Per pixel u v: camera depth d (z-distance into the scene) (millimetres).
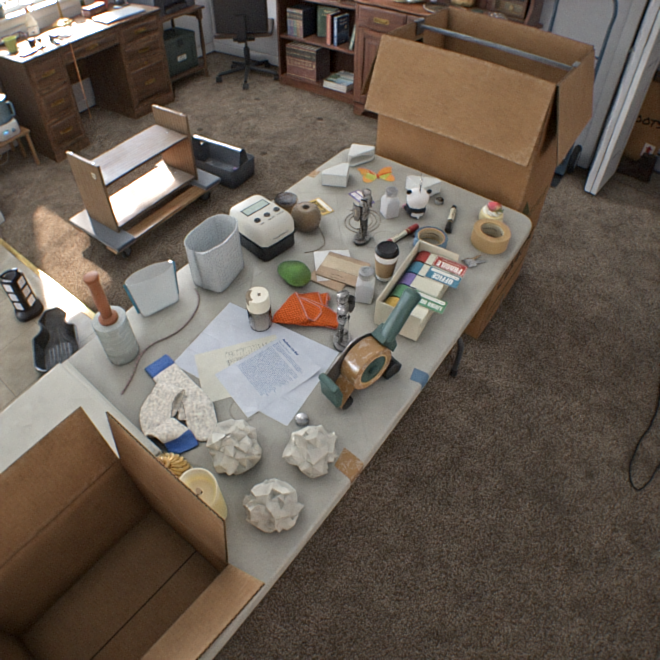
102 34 3084
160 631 824
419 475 1818
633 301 2399
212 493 904
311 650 1431
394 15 2939
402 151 1854
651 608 1463
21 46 2937
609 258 2619
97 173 2254
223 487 1018
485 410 2002
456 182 1792
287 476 1035
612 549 1603
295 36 3678
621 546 1608
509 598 1520
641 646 1388
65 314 2240
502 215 1555
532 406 2003
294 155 3258
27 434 1050
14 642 757
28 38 3048
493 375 2107
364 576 1586
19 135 3056
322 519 992
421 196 1530
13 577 719
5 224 2847
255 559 922
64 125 3201
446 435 1931
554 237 2719
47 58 2861
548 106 1379
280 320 1289
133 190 2727
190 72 4031
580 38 2726
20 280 2201
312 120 3592
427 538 1663
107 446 791
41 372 2027
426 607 1517
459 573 1579
